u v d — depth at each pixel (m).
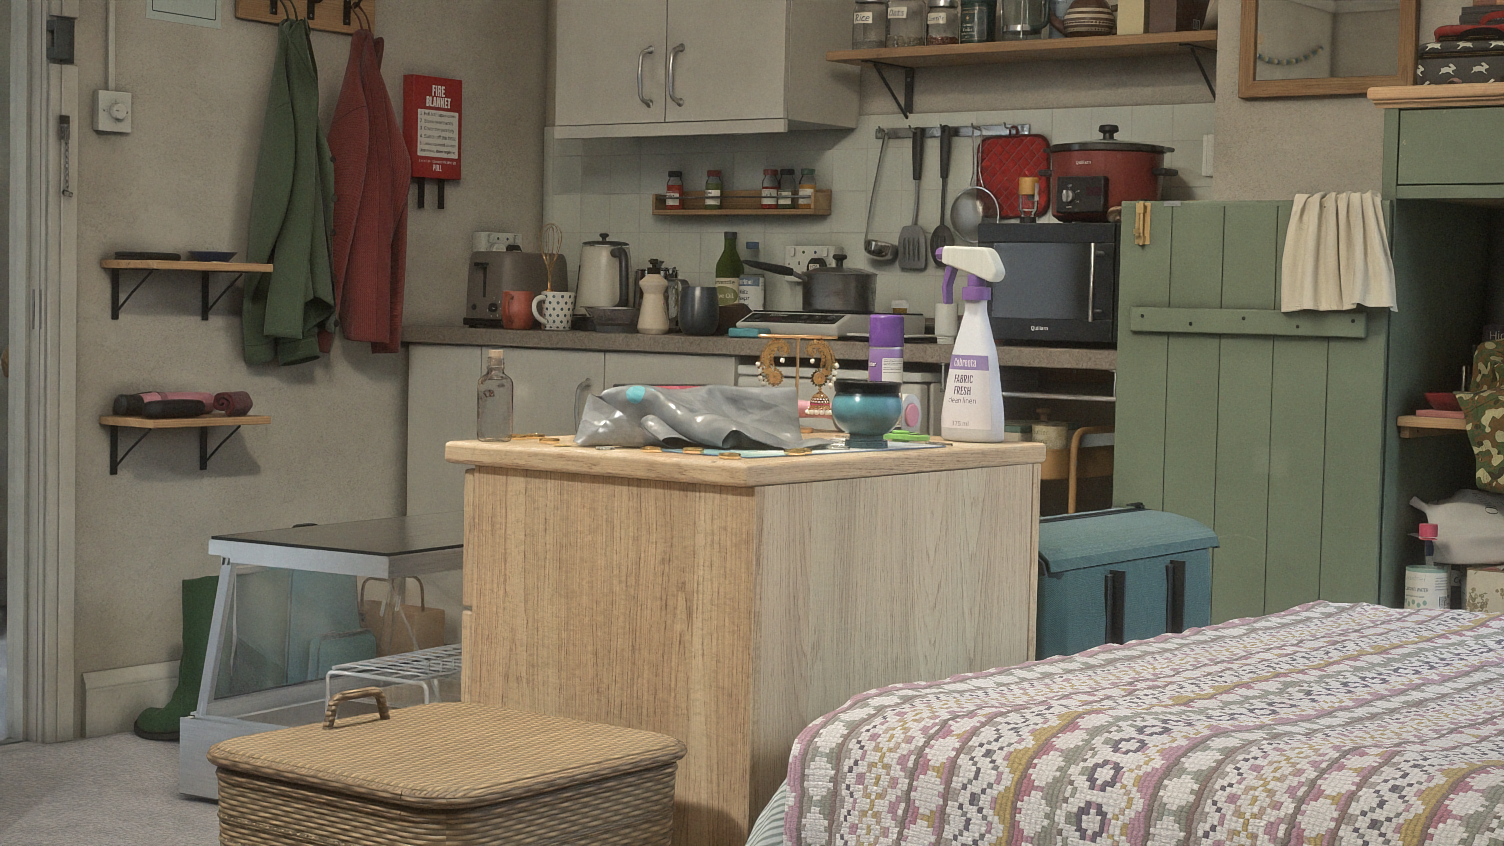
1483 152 3.894
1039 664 2.557
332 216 5.372
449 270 5.934
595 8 5.678
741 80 5.419
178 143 5.226
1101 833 2.027
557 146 6.162
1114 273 4.737
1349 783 1.950
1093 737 2.109
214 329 5.334
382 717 2.356
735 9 5.424
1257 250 4.097
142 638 5.214
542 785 2.099
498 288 5.756
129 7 5.100
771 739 2.382
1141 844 2.004
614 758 2.192
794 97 5.379
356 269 5.512
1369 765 1.975
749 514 2.340
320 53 5.549
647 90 5.588
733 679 2.358
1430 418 4.002
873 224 5.570
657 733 2.315
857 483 2.484
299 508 5.568
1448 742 2.130
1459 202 4.153
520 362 5.576
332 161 5.391
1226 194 4.718
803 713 2.425
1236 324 4.104
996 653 2.733
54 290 4.967
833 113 5.507
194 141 5.261
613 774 2.180
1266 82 4.634
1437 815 1.879
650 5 5.575
